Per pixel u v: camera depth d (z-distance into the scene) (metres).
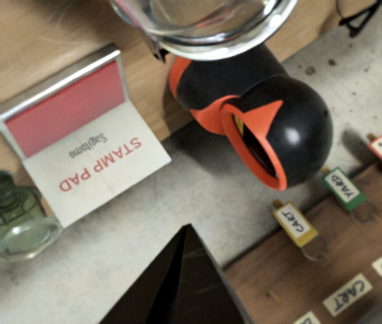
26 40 0.357
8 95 0.388
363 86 0.602
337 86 0.605
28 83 0.391
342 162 0.570
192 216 0.561
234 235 0.549
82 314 0.531
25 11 0.337
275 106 0.433
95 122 0.462
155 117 0.543
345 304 0.502
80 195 0.444
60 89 0.400
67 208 0.441
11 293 0.545
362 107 0.593
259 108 0.436
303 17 0.566
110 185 0.449
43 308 0.537
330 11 0.593
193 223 0.558
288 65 0.621
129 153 0.458
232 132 0.510
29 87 0.395
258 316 0.505
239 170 0.576
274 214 0.521
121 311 0.144
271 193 0.563
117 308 0.146
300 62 0.621
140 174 0.454
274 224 0.550
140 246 0.553
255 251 0.529
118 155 0.456
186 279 0.145
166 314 0.148
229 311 0.126
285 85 0.445
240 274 0.521
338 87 0.605
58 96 0.400
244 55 0.460
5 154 0.441
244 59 0.459
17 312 0.537
